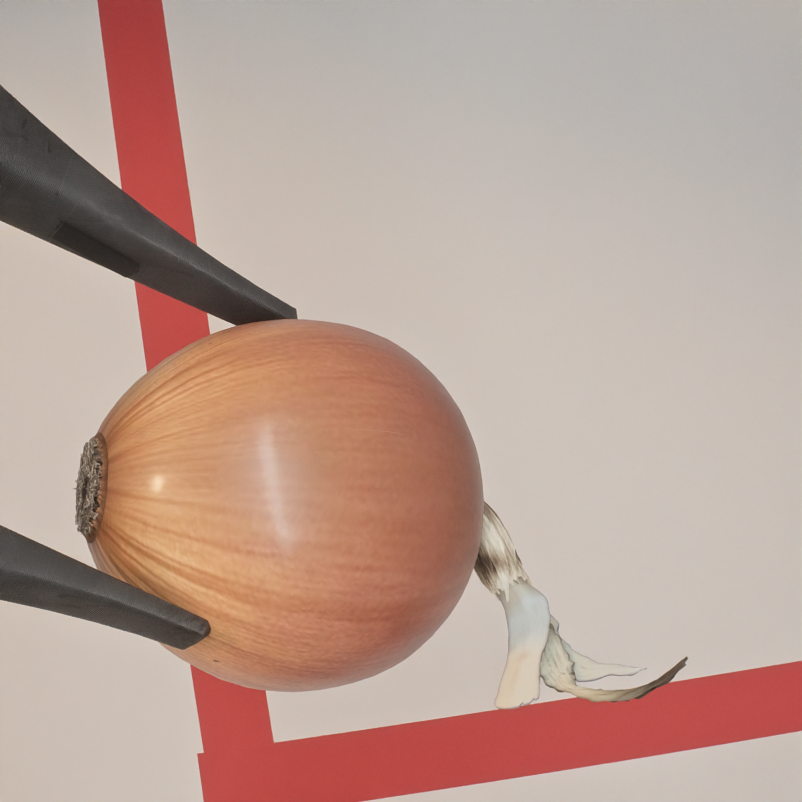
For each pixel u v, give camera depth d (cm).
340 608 38.0
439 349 78.2
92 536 39.0
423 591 38.8
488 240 79.3
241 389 38.0
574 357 78.2
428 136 80.3
